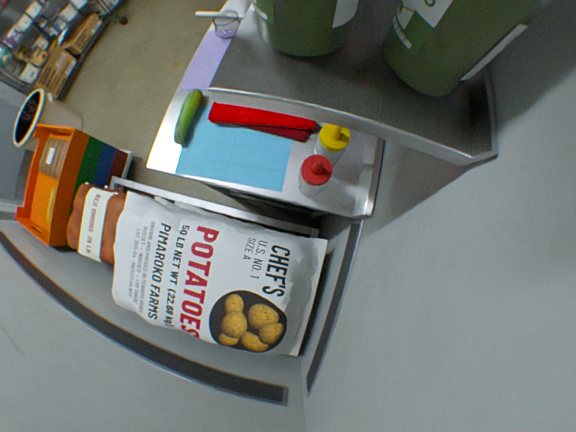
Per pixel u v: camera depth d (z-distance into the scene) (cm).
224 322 58.2
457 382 11.7
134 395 34.7
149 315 58.2
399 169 38.1
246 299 58.8
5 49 53.9
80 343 41.3
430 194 26.1
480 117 16.1
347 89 18.0
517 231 11.5
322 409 36.5
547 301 7.2
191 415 36.2
